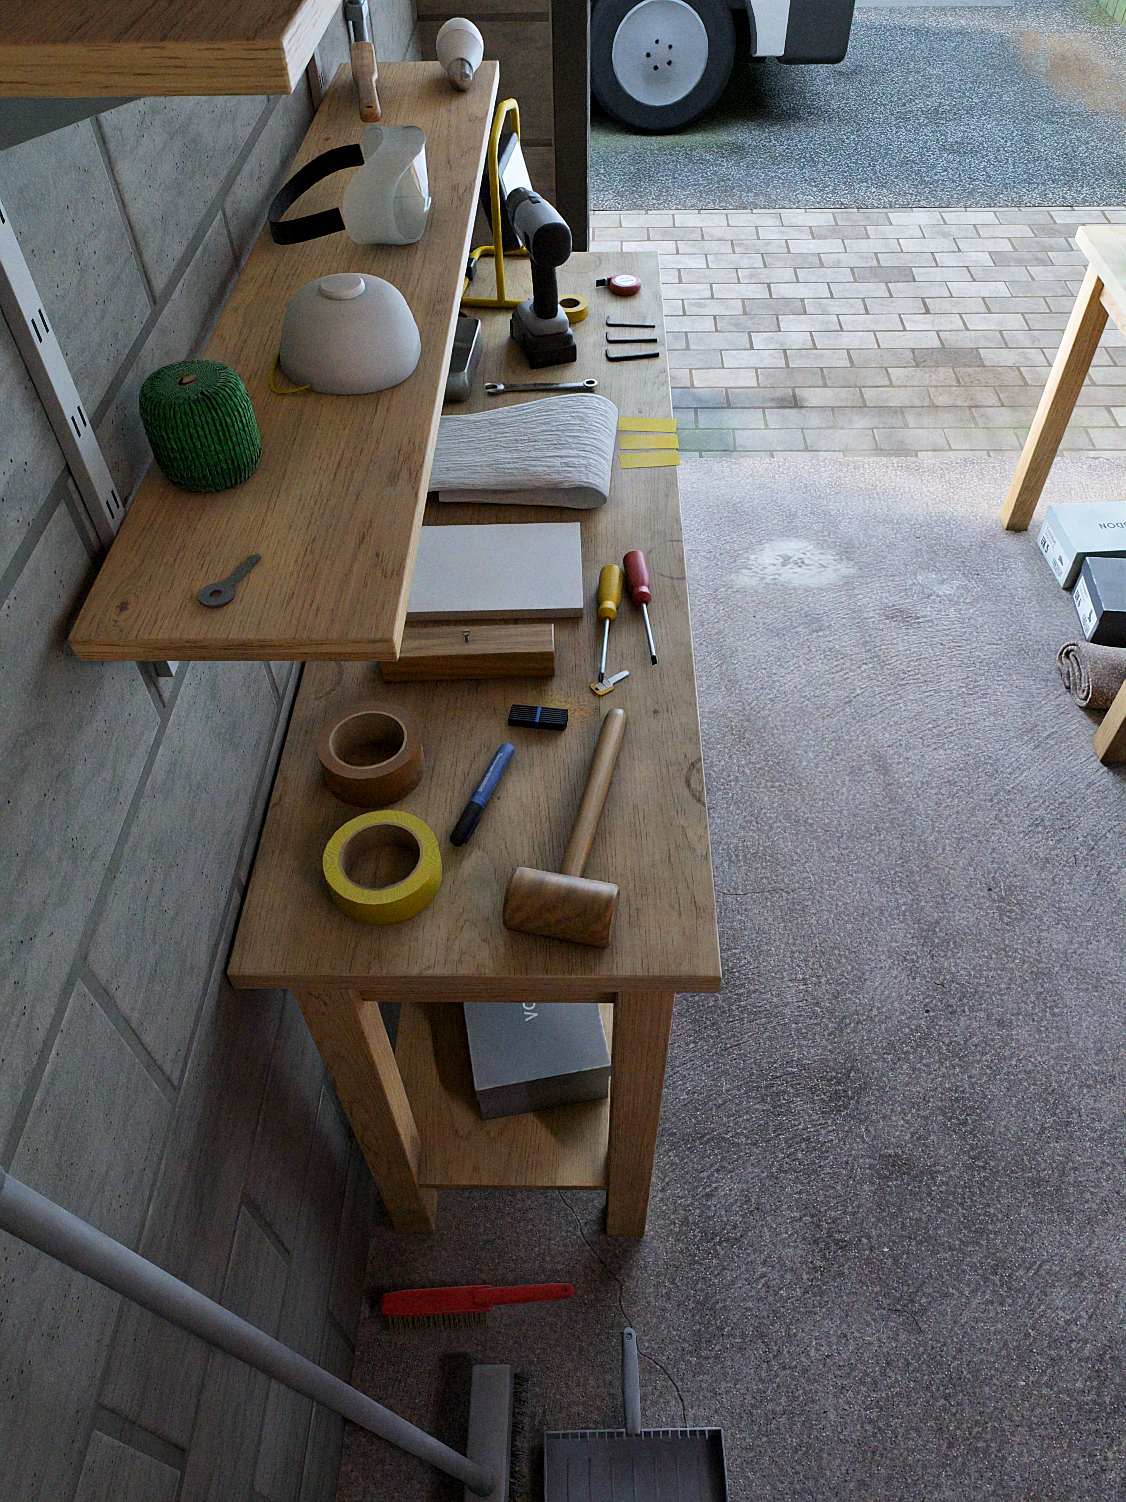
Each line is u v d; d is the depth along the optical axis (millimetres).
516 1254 1652
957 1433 1489
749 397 3262
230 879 1015
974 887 2081
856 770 2280
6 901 626
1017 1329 1573
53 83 432
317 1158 1345
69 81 432
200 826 936
